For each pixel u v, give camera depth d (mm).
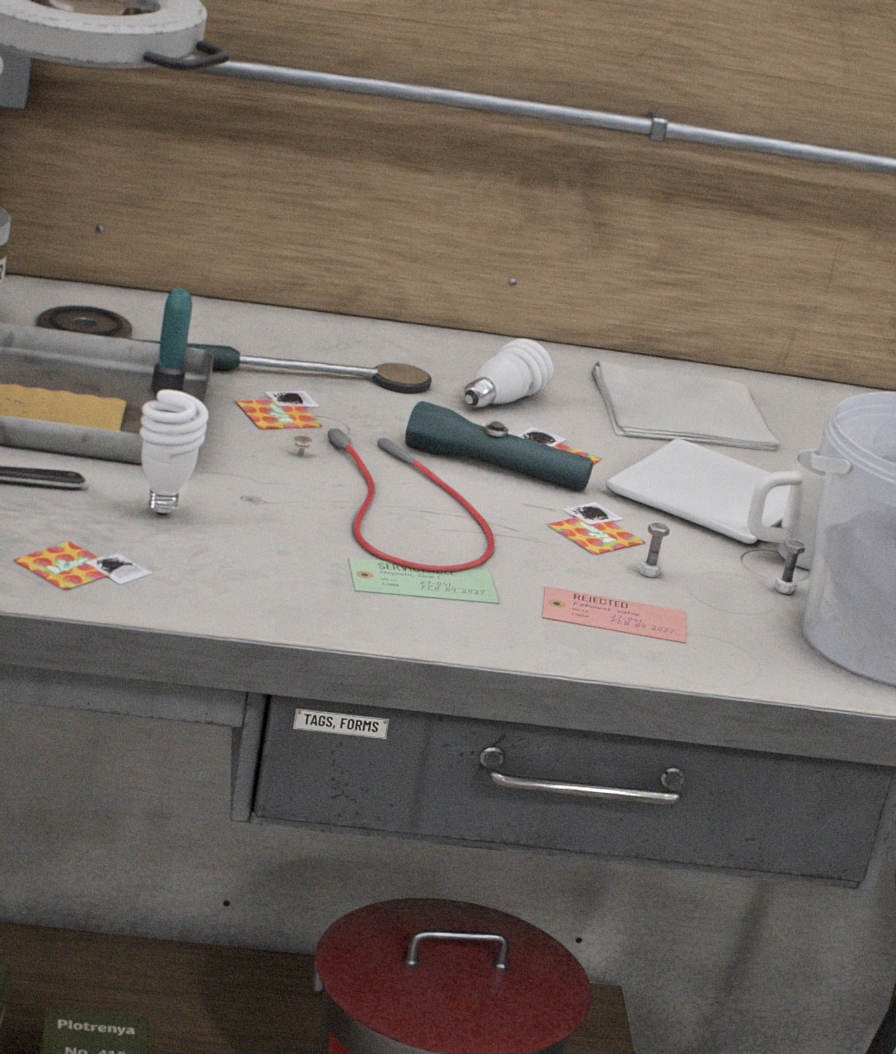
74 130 2756
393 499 2515
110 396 2596
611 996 3305
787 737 2329
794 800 2390
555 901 3291
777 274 2917
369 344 2830
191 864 3213
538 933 2905
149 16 2343
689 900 3310
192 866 3215
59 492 2402
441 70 2769
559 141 2820
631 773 2360
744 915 3328
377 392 2724
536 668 2284
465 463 2614
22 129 2749
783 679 2351
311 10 2723
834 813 2401
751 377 2951
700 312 2929
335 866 3235
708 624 2415
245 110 2767
